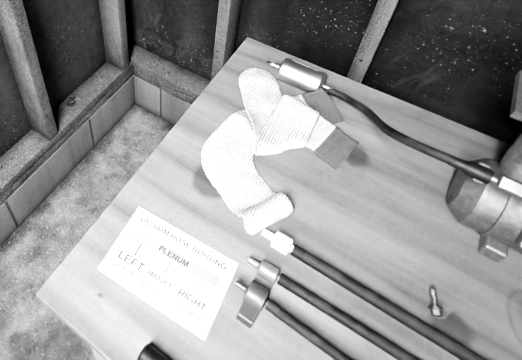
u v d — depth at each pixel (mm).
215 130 798
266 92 860
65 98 1640
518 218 582
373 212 682
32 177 1495
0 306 1366
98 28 1639
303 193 707
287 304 589
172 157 760
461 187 628
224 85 882
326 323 572
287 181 723
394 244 646
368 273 617
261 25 1391
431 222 669
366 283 607
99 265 629
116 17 1566
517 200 587
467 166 552
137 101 1933
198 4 1500
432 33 1086
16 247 1500
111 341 560
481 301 589
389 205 690
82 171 1713
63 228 1547
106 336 564
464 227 663
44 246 1501
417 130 795
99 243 652
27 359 1264
